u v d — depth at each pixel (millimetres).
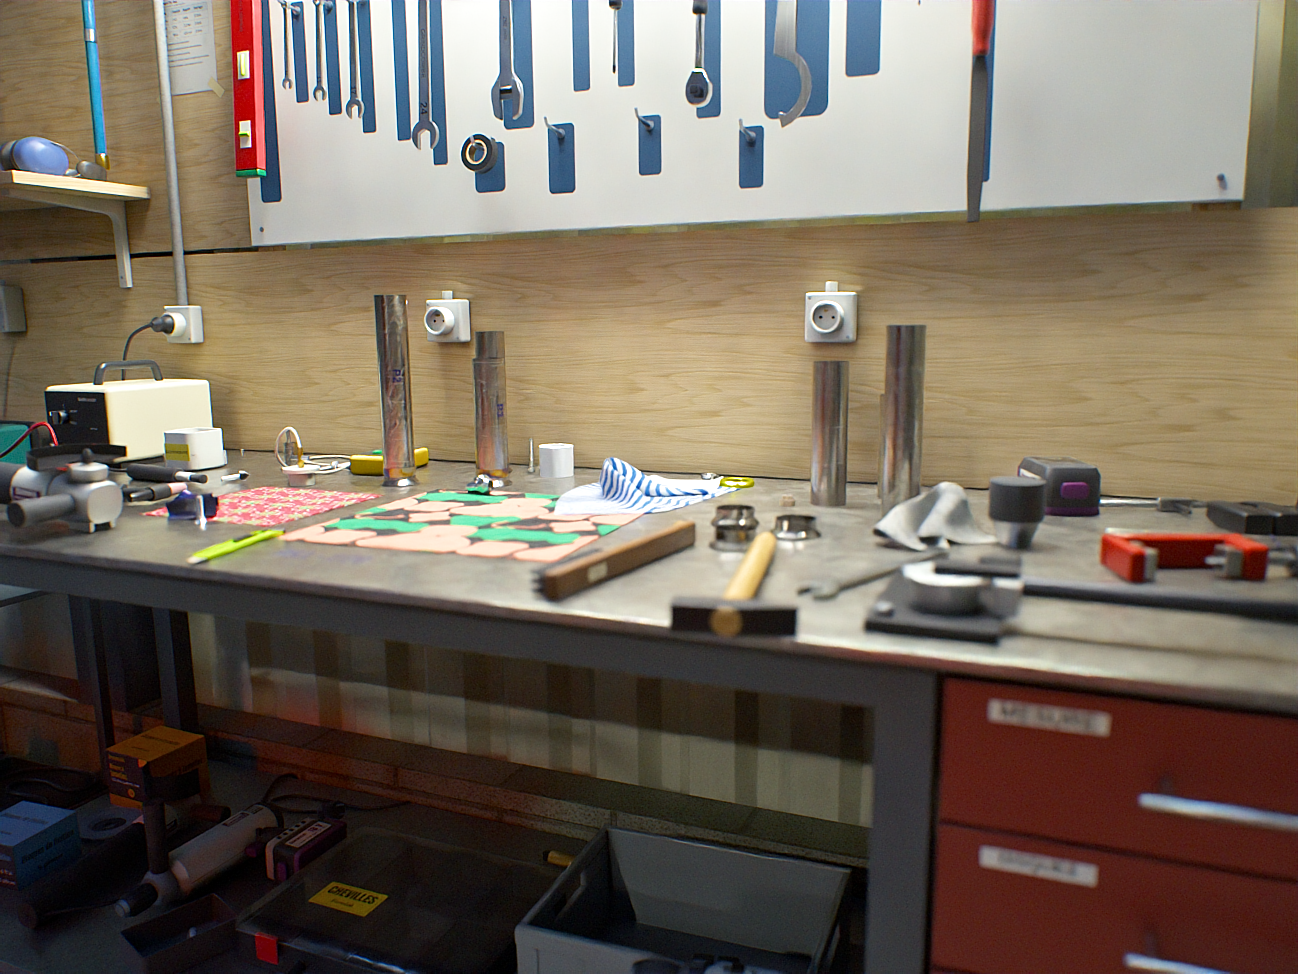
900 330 1261
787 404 1614
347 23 1790
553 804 1939
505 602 942
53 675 2628
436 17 1719
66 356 2239
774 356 1609
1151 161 1342
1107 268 1402
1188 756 774
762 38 1514
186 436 1773
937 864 869
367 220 1843
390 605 1054
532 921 1362
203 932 1529
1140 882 804
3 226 2250
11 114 2182
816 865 1485
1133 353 1407
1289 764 747
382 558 1121
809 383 1594
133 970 1502
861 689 869
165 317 2012
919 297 1507
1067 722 805
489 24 1684
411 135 1777
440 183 1771
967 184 1391
